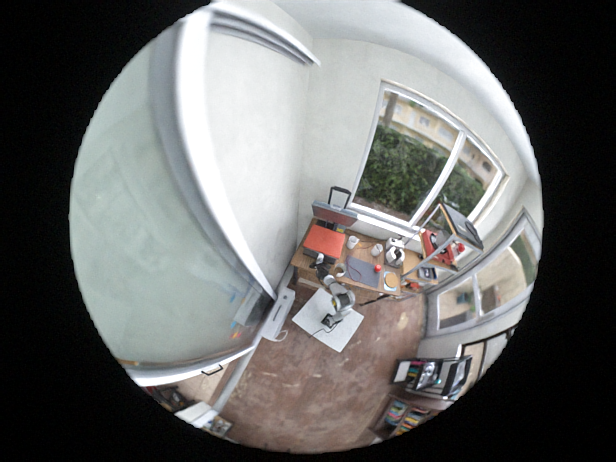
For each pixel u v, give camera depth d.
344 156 0.877
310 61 0.377
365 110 0.601
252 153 0.474
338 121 0.717
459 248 0.638
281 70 0.342
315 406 0.427
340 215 0.838
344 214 0.802
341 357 0.958
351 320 0.739
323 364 0.899
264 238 0.846
